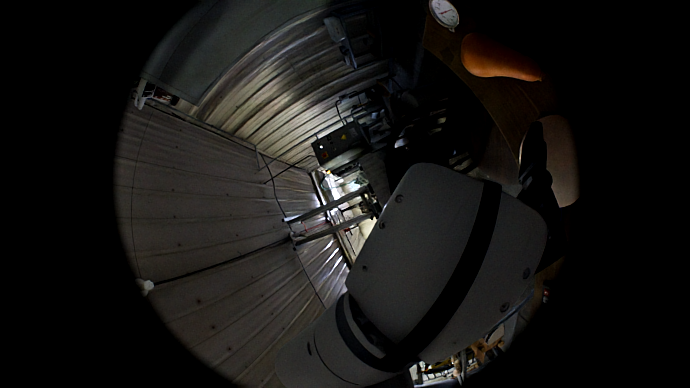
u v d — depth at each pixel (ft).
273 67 3.171
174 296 0.889
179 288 1.124
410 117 1.733
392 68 4.876
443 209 0.195
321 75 4.294
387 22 2.663
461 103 0.256
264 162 6.909
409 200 0.243
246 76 2.911
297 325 3.389
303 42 2.792
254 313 2.489
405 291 0.167
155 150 1.547
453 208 0.185
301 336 0.210
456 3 0.190
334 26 2.181
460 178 0.201
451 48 0.468
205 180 3.221
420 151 0.313
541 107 0.169
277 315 3.050
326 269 7.566
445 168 0.227
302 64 3.543
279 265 4.622
